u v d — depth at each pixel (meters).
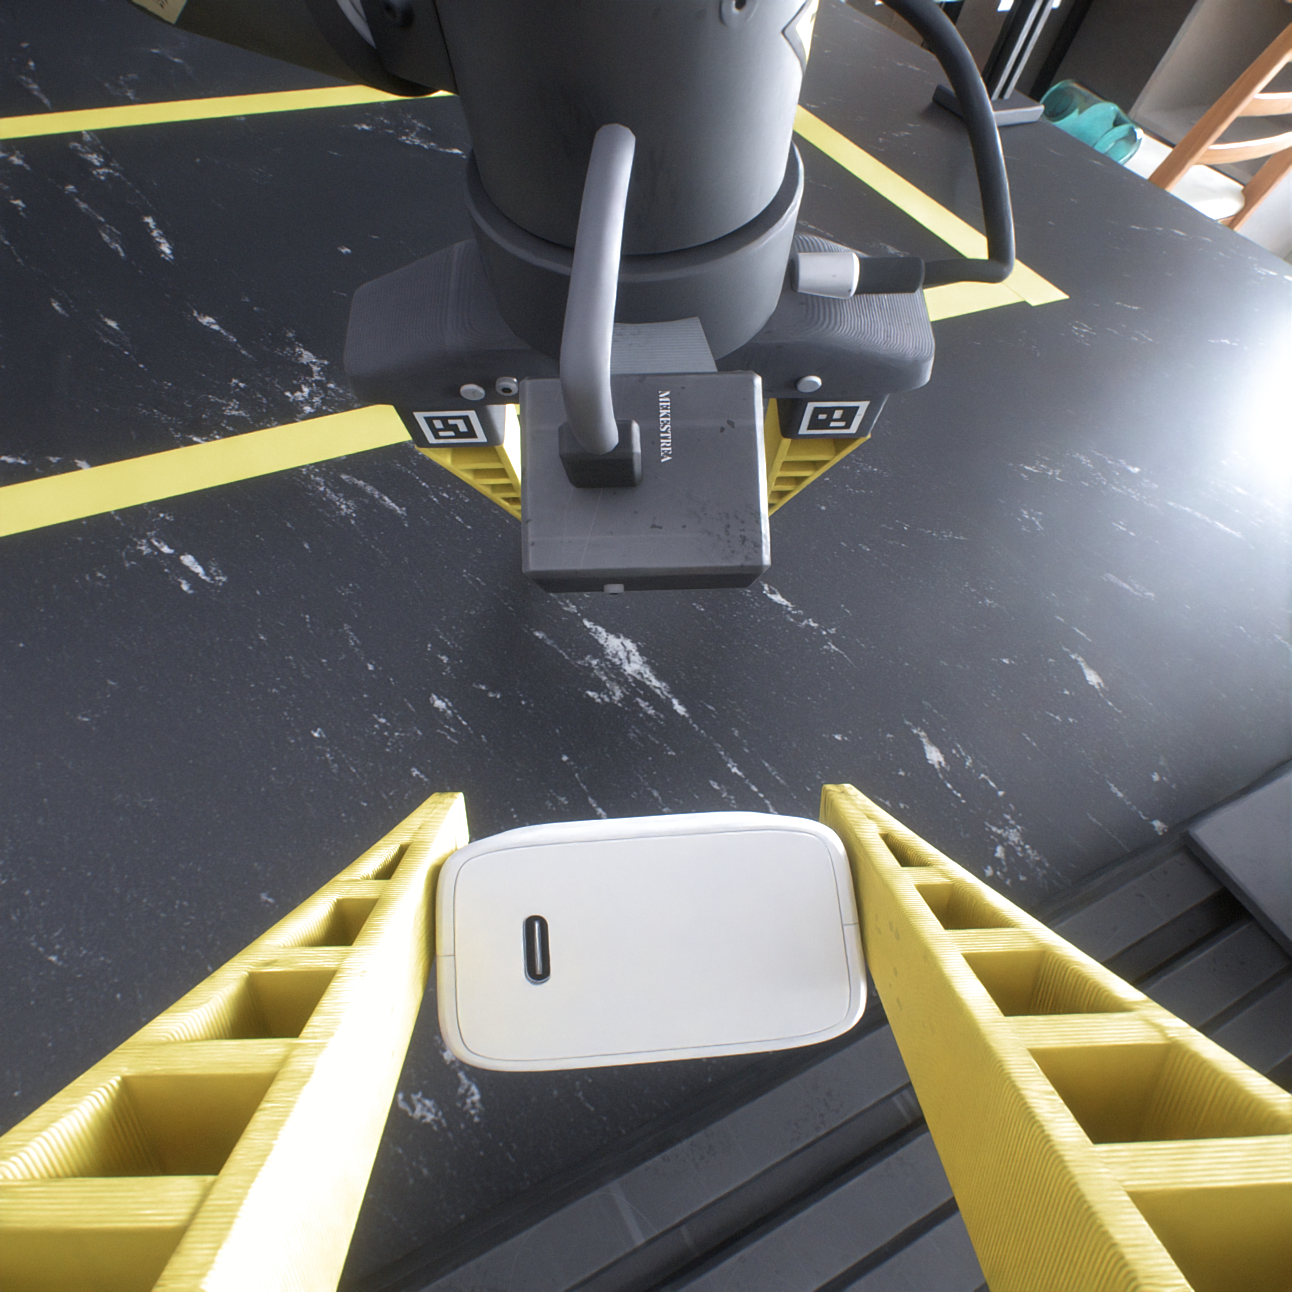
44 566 0.276
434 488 0.314
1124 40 1.980
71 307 0.359
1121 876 0.212
